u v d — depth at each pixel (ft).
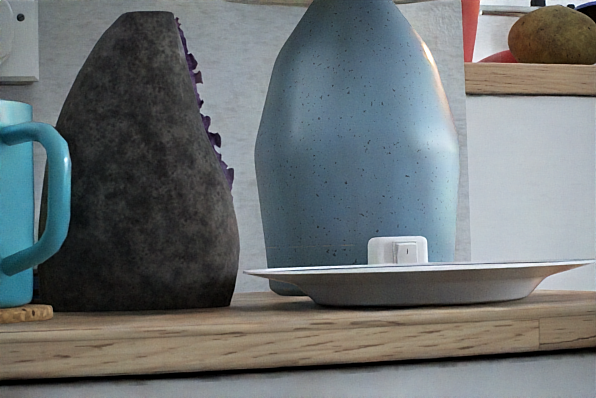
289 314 2.090
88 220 2.311
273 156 2.878
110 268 2.306
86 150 2.324
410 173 2.818
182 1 3.376
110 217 2.308
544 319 2.072
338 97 2.822
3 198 2.056
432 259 2.864
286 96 2.885
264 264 3.414
